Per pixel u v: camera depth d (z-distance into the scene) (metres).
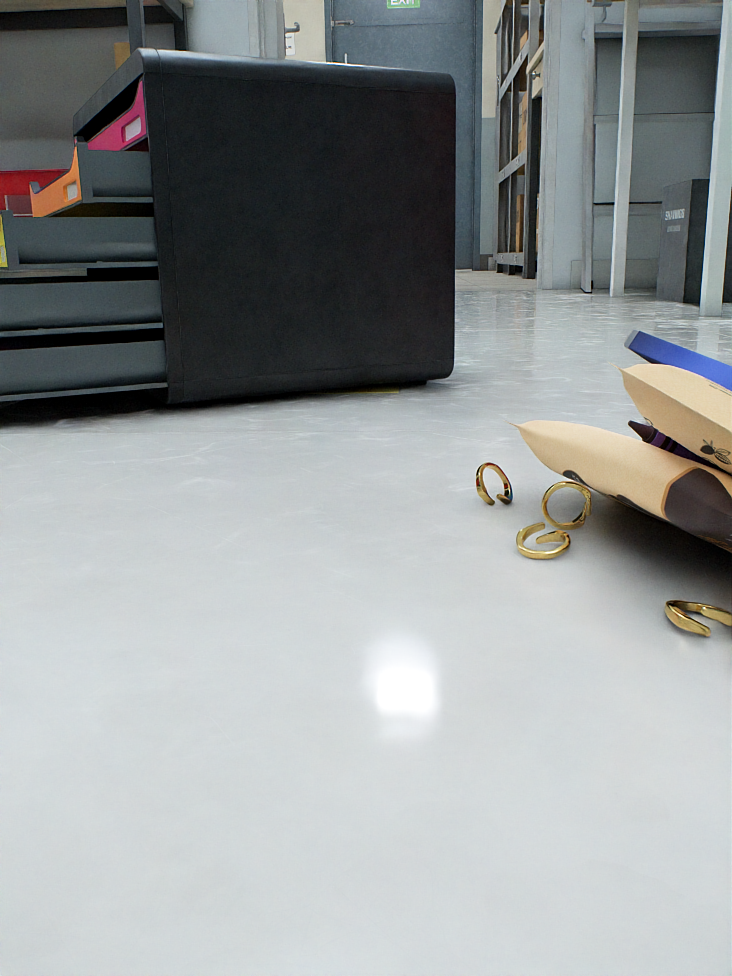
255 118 0.655
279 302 0.697
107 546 0.369
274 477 0.478
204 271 0.665
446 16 5.598
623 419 0.621
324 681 0.248
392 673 0.252
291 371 0.717
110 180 0.629
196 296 0.666
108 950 0.152
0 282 0.911
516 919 0.157
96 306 0.645
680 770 0.201
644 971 0.145
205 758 0.211
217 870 0.172
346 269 0.717
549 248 2.753
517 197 4.634
